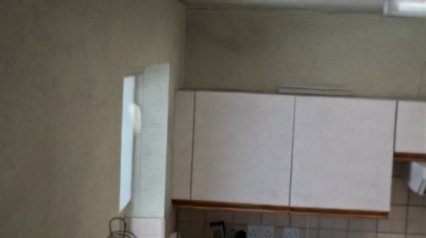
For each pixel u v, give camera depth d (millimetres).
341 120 3642
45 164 1352
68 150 1521
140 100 3363
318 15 3902
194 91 3664
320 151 3662
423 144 3634
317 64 3929
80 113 1613
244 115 3663
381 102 3623
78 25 1553
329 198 3684
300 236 4022
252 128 3668
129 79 3172
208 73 3963
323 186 3680
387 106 3623
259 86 3956
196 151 3693
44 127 1333
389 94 3926
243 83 3959
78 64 1571
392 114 3626
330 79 3934
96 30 1735
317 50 3921
